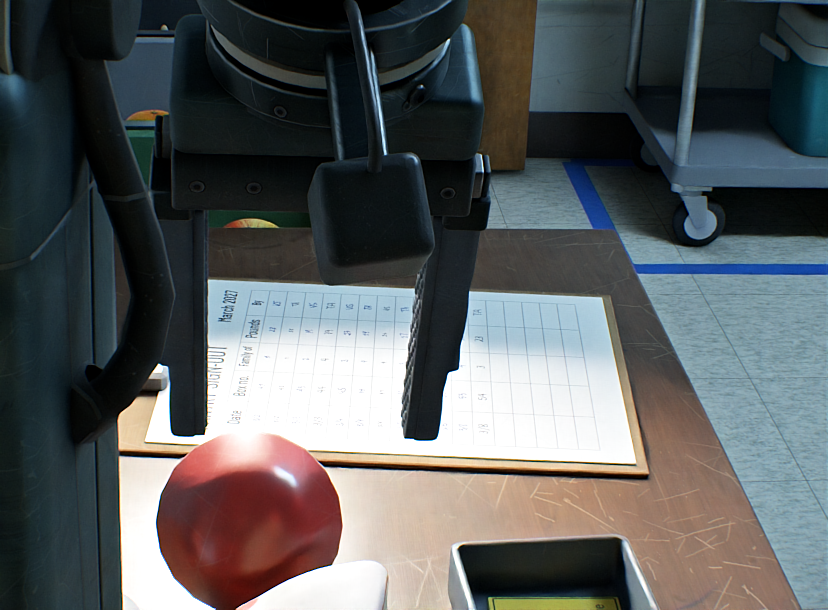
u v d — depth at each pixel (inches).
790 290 115.55
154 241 8.66
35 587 8.43
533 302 43.94
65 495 8.72
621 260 47.04
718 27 132.88
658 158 121.59
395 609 32.00
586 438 37.74
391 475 36.36
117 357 8.77
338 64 15.37
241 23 15.68
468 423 38.14
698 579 33.25
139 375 8.76
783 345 107.91
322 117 16.28
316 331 41.93
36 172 7.75
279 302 43.32
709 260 119.51
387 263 14.41
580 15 131.50
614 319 43.35
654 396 40.01
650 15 131.97
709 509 35.60
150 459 36.51
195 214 18.33
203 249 18.71
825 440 97.06
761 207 129.02
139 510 34.68
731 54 134.01
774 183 118.52
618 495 35.98
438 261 19.01
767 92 133.94
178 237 18.50
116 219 8.58
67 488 8.75
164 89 69.70
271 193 17.60
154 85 69.58
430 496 35.66
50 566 8.55
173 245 18.59
